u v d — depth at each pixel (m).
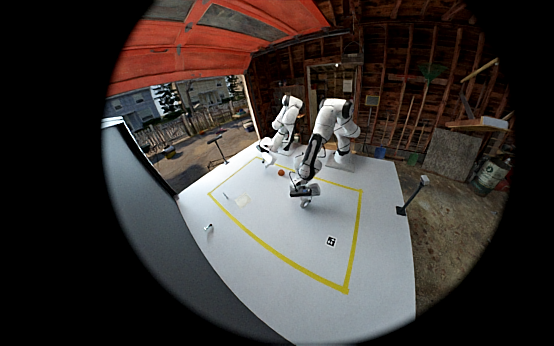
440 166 1.645
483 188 1.013
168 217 0.387
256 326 0.176
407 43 1.380
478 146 1.192
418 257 0.779
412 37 1.253
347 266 0.390
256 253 0.451
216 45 1.205
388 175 0.858
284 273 0.380
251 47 1.601
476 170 1.178
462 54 1.021
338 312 0.244
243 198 0.756
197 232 0.502
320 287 0.328
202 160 2.717
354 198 0.716
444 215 1.061
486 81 0.919
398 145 2.108
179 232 0.377
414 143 2.053
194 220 0.566
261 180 0.920
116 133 0.297
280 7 0.756
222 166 1.105
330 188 0.812
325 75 4.445
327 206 0.685
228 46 1.348
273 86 2.668
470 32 0.813
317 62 2.135
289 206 0.701
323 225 0.579
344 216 0.614
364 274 0.350
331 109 0.557
